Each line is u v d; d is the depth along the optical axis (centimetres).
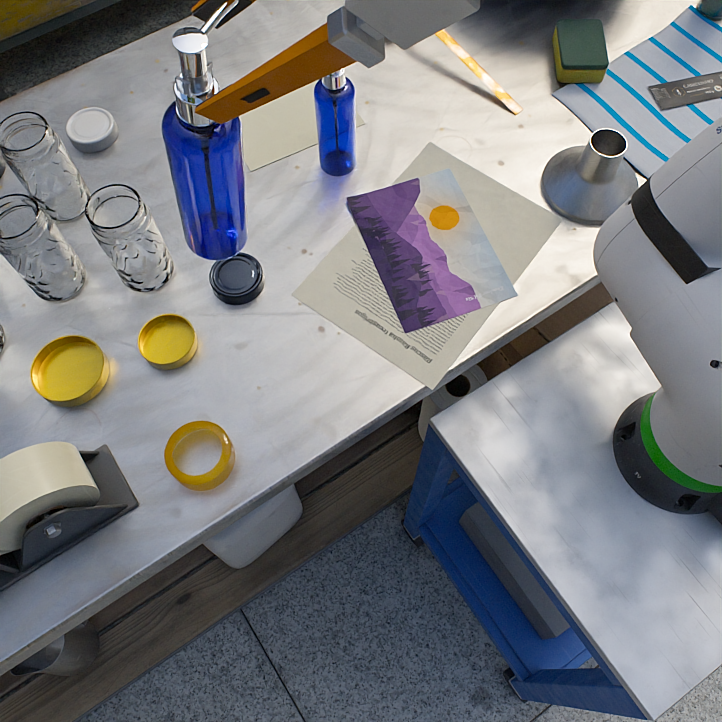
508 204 88.2
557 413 86.4
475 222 87.0
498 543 122.1
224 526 73.5
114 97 96.8
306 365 79.0
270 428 75.8
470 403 87.0
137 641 126.9
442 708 139.6
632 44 100.3
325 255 85.3
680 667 73.9
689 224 65.2
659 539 79.7
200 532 71.1
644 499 81.7
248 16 103.5
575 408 86.6
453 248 85.4
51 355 79.5
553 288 83.0
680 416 68.7
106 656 125.9
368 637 145.4
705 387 64.3
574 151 89.1
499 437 85.1
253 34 101.9
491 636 126.8
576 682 92.7
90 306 82.5
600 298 123.5
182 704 140.4
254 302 82.5
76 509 65.2
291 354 79.6
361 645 144.8
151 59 99.9
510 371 88.9
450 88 96.9
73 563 69.8
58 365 78.9
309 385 77.9
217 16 37.5
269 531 124.5
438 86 97.1
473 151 92.1
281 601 148.6
